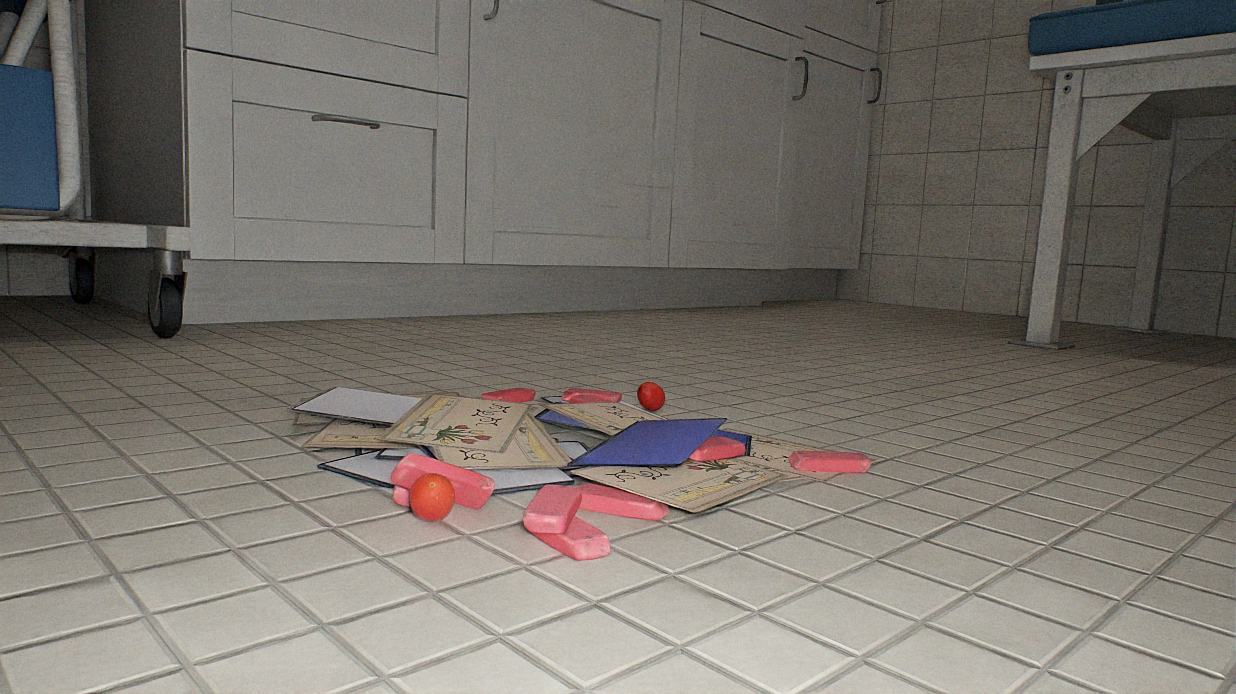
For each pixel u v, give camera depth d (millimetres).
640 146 1765
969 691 308
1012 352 1421
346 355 1029
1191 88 1355
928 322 1957
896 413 832
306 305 1380
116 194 1453
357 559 402
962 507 532
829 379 1028
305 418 653
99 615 333
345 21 1295
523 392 792
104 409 683
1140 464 670
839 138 2455
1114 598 400
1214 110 1796
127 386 779
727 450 593
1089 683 318
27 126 877
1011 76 2256
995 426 792
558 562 410
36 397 714
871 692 304
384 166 1371
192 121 1157
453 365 993
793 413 807
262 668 300
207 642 316
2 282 1522
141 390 764
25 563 378
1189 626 373
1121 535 493
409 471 458
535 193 1590
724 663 319
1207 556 464
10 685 281
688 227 1891
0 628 319
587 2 1617
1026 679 319
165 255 1063
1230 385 1150
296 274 1361
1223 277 1937
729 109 1947
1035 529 496
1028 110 2229
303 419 650
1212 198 1944
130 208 1391
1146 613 384
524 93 1543
